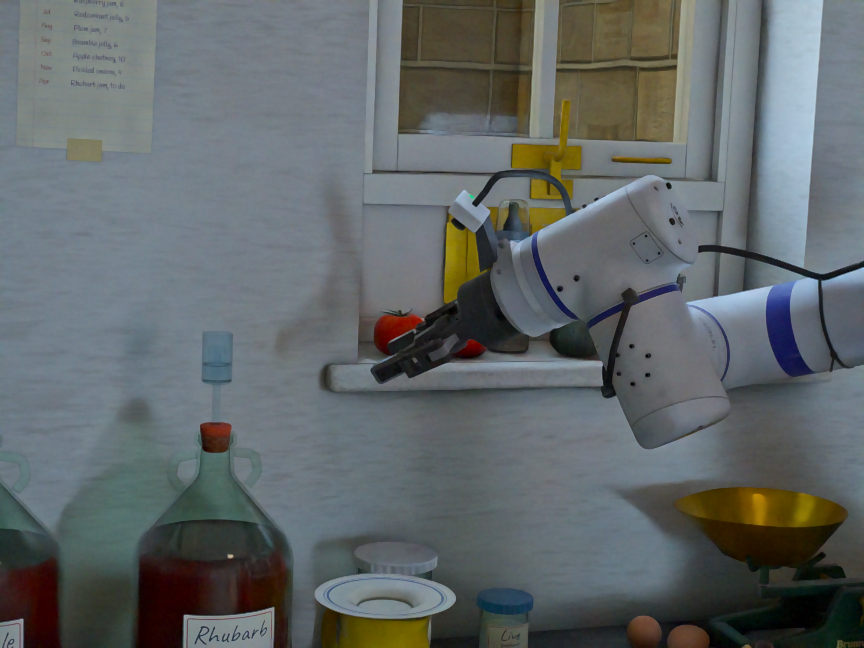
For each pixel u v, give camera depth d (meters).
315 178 1.811
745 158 2.145
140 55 1.730
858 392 2.079
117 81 1.726
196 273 1.785
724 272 2.160
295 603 1.879
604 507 1.988
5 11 1.680
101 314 1.758
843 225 2.035
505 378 1.883
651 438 1.506
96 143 1.728
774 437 2.049
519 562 1.962
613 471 1.984
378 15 1.981
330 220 1.824
